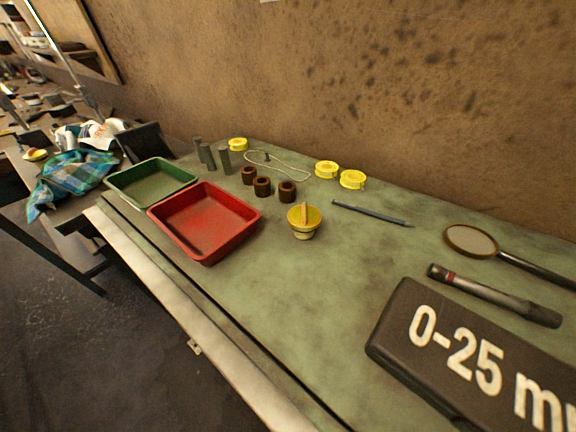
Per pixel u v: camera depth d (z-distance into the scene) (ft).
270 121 1.817
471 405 0.517
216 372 3.233
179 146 2.270
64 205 1.580
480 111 0.988
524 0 0.757
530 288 0.845
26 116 3.358
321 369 0.670
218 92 2.011
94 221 1.245
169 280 0.948
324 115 1.480
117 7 2.223
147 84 2.754
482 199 1.183
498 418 0.499
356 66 1.192
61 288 4.338
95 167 1.741
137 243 1.095
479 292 0.795
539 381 0.547
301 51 1.330
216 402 2.980
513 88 0.887
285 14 1.265
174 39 1.970
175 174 1.467
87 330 3.728
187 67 2.081
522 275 0.887
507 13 0.793
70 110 3.550
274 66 1.502
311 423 0.603
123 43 2.548
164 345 3.522
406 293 0.728
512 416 0.501
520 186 1.052
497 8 0.801
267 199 1.305
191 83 2.184
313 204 1.258
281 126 1.774
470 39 0.884
